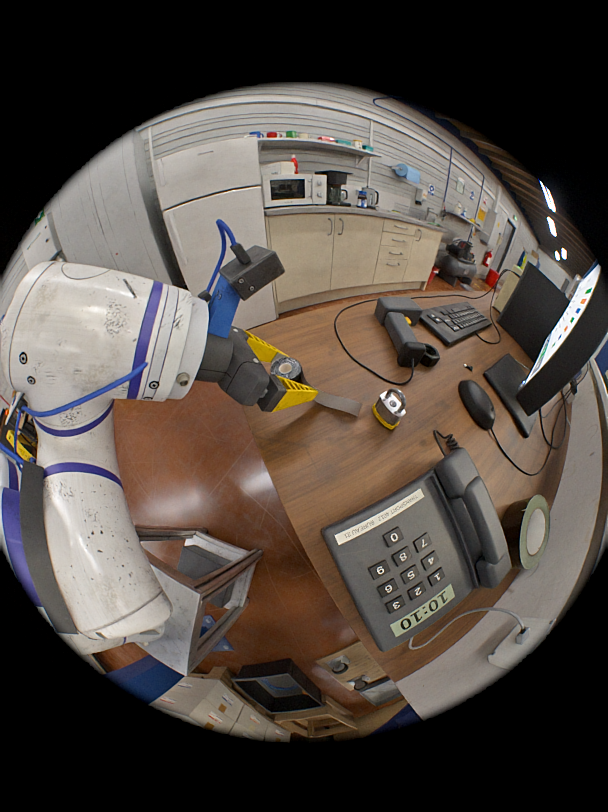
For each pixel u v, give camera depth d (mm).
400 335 312
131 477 931
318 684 341
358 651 467
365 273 1511
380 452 255
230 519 859
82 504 68
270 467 248
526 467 219
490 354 362
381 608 132
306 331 372
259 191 630
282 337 364
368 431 270
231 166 427
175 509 865
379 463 248
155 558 293
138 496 878
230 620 421
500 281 3289
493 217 1195
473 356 352
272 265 126
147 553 293
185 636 176
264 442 265
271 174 684
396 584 143
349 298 1750
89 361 71
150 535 437
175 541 778
